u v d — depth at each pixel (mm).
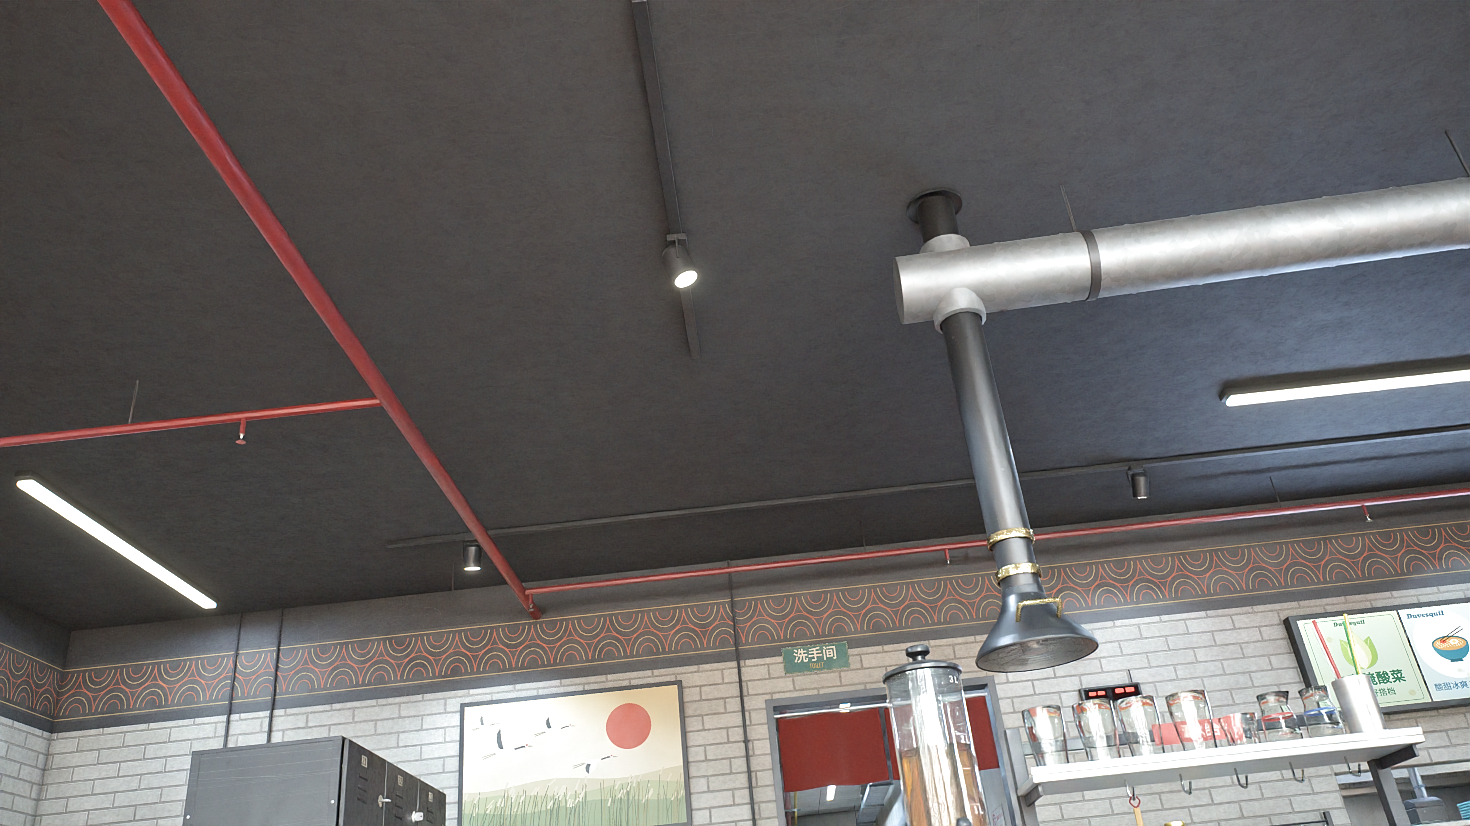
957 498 5471
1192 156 3293
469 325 3731
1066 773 1740
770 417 4524
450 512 5061
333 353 3806
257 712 5706
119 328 3562
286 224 3187
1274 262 3122
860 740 5547
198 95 2730
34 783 5547
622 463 4775
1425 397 4935
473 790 5449
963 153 3186
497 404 4222
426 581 5805
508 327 3764
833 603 5805
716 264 3553
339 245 3293
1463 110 3222
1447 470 5748
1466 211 3064
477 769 5495
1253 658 5549
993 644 2652
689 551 5772
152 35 2326
